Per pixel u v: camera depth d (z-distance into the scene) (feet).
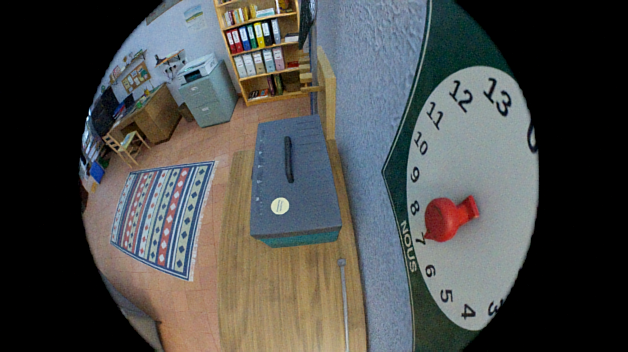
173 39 4.591
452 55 0.219
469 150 0.253
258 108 7.504
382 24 0.570
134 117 5.343
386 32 0.569
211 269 4.031
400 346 0.595
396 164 0.621
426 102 0.370
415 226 0.503
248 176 2.231
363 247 1.583
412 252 0.517
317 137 1.711
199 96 5.756
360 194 1.582
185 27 4.335
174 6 2.980
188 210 5.037
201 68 4.972
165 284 3.685
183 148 6.718
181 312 3.250
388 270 0.939
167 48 4.847
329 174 1.477
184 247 4.363
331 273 1.556
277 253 1.700
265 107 7.483
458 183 0.298
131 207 5.273
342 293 1.441
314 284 1.512
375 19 0.610
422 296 0.414
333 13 1.329
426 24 0.245
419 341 0.345
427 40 0.274
